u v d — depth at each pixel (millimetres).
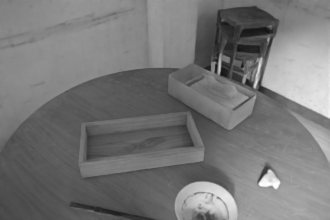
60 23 1403
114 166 676
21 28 1292
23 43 1329
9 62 1326
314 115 1976
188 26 1827
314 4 1693
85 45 1556
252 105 853
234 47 1727
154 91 983
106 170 679
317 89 1891
